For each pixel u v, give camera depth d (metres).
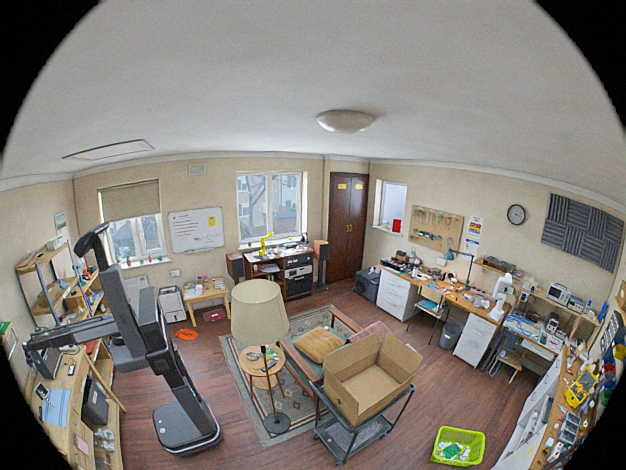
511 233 2.079
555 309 1.554
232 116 1.060
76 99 0.290
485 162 1.922
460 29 0.223
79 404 0.612
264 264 3.526
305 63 0.503
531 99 0.356
